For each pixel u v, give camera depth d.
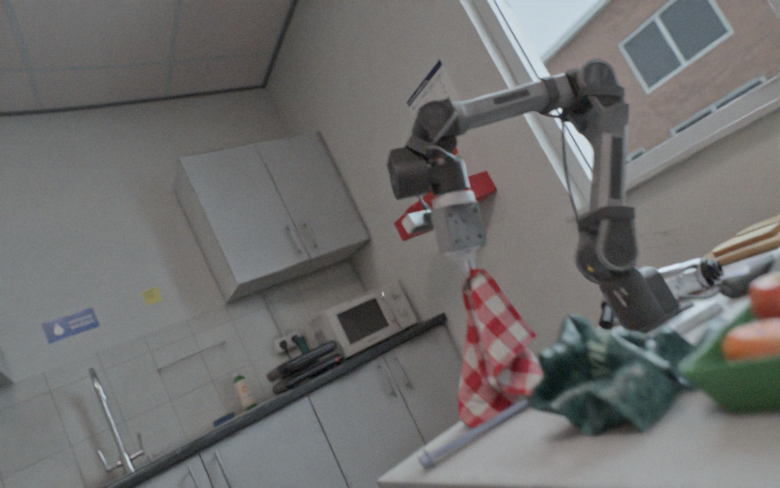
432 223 0.842
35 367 2.221
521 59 1.807
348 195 2.851
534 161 1.818
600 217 0.777
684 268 0.922
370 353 2.252
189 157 2.506
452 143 0.785
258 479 1.907
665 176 1.482
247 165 2.633
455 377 2.448
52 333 2.288
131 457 2.160
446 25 1.946
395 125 2.365
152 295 2.524
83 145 2.637
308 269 2.821
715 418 0.425
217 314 2.623
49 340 2.274
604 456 0.452
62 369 2.251
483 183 1.971
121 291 2.471
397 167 0.763
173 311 2.542
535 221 1.896
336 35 2.510
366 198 2.751
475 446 0.666
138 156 2.743
